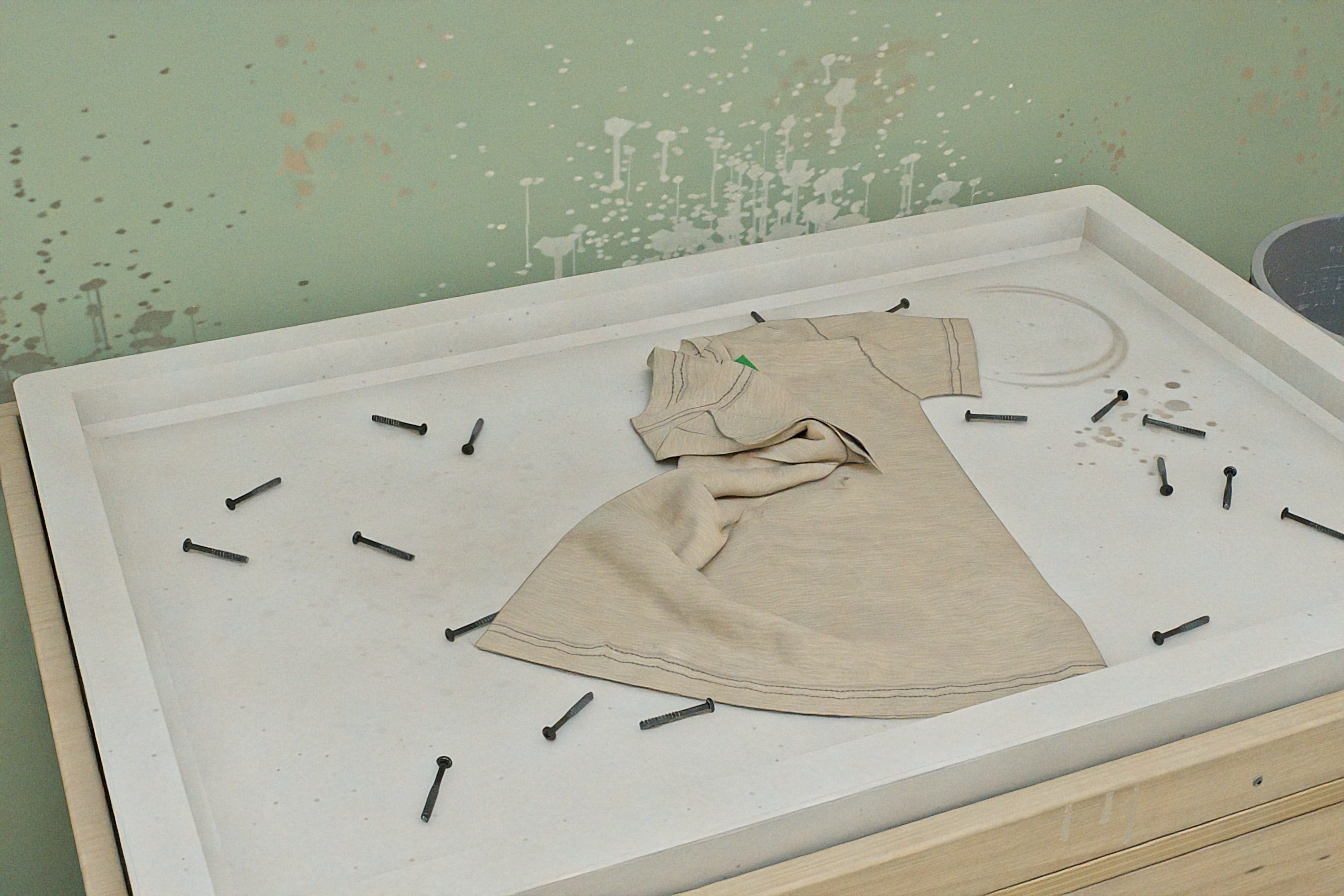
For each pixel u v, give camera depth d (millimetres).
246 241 1294
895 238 1430
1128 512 1168
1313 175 1676
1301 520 1154
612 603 1074
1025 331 1373
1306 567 1118
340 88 1264
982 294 1424
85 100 1199
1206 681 972
